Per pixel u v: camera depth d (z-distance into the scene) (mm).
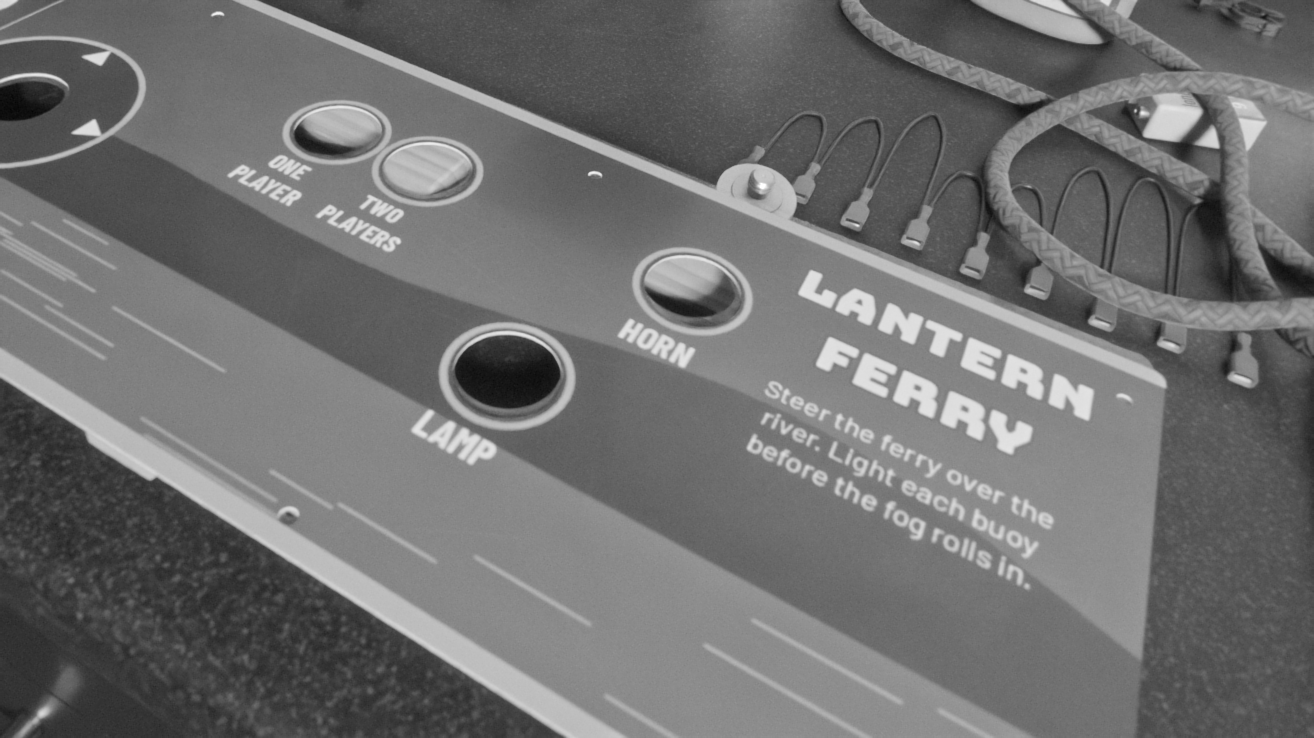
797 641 217
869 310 299
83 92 343
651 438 255
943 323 297
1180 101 420
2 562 241
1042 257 346
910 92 437
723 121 406
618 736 198
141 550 241
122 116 335
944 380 280
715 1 484
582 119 397
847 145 401
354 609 235
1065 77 461
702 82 427
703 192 334
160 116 337
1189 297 350
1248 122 416
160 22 381
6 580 244
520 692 203
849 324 293
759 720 203
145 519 247
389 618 212
